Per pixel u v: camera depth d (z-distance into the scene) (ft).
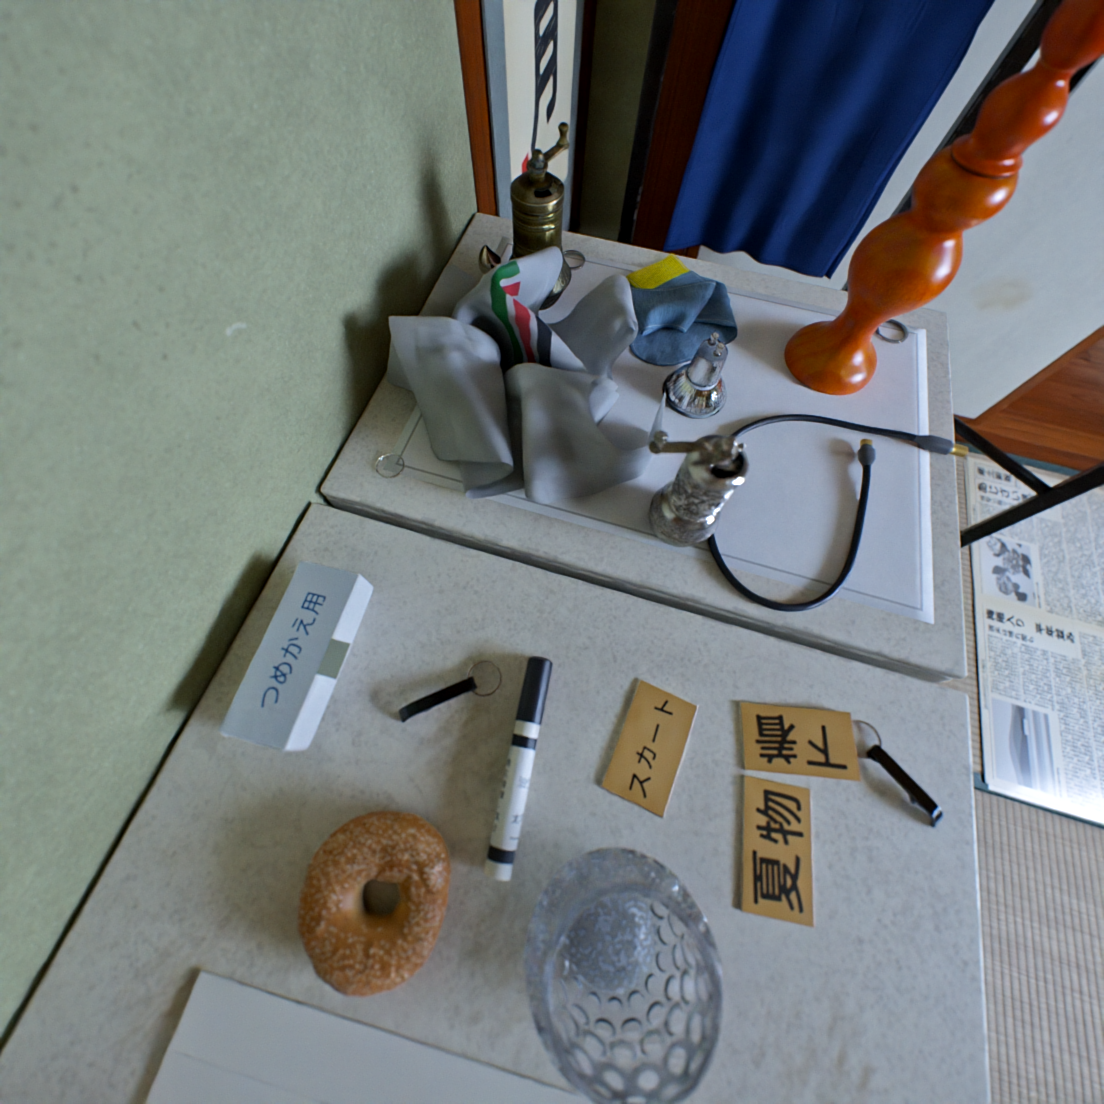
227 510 1.020
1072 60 0.800
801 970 0.896
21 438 0.635
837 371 1.401
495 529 1.252
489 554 1.227
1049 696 3.274
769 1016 0.869
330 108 0.989
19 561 0.673
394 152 1.233
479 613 1.161
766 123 2.353
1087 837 2.955
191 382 0.854
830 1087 0.832
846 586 1.202
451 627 1.146
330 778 1.013
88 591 0.779
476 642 1.133
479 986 0.880
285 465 1.160
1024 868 2.885
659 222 3.322
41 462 0.665
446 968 0.889
